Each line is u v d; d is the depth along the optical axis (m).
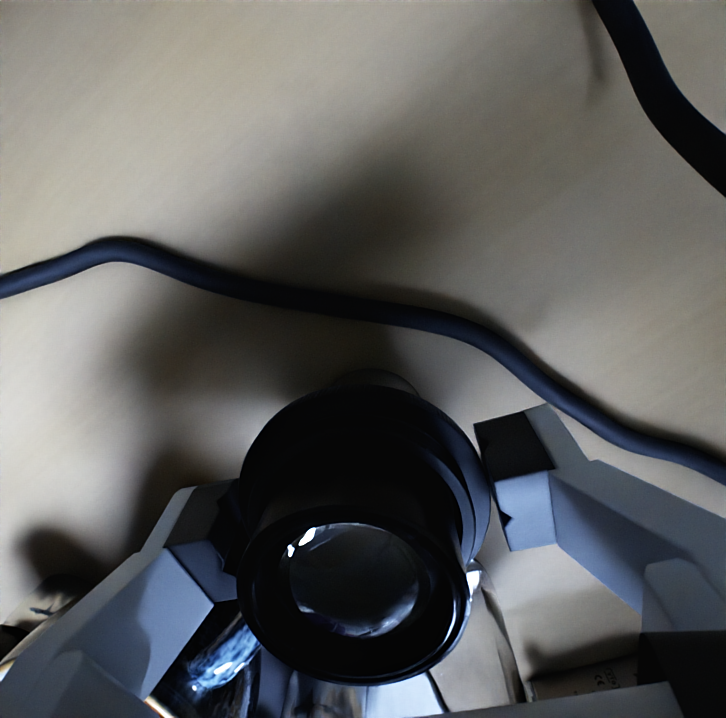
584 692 0.122
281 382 0.113
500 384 0.108
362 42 0.091
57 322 0.114
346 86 0.094
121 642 0.059
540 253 0.100
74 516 0.131
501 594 0.125
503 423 0.069
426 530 0.050
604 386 0.106
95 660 0.056
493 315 0.104
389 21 0.090
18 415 0.123
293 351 0.110
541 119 0.092
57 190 0.105
